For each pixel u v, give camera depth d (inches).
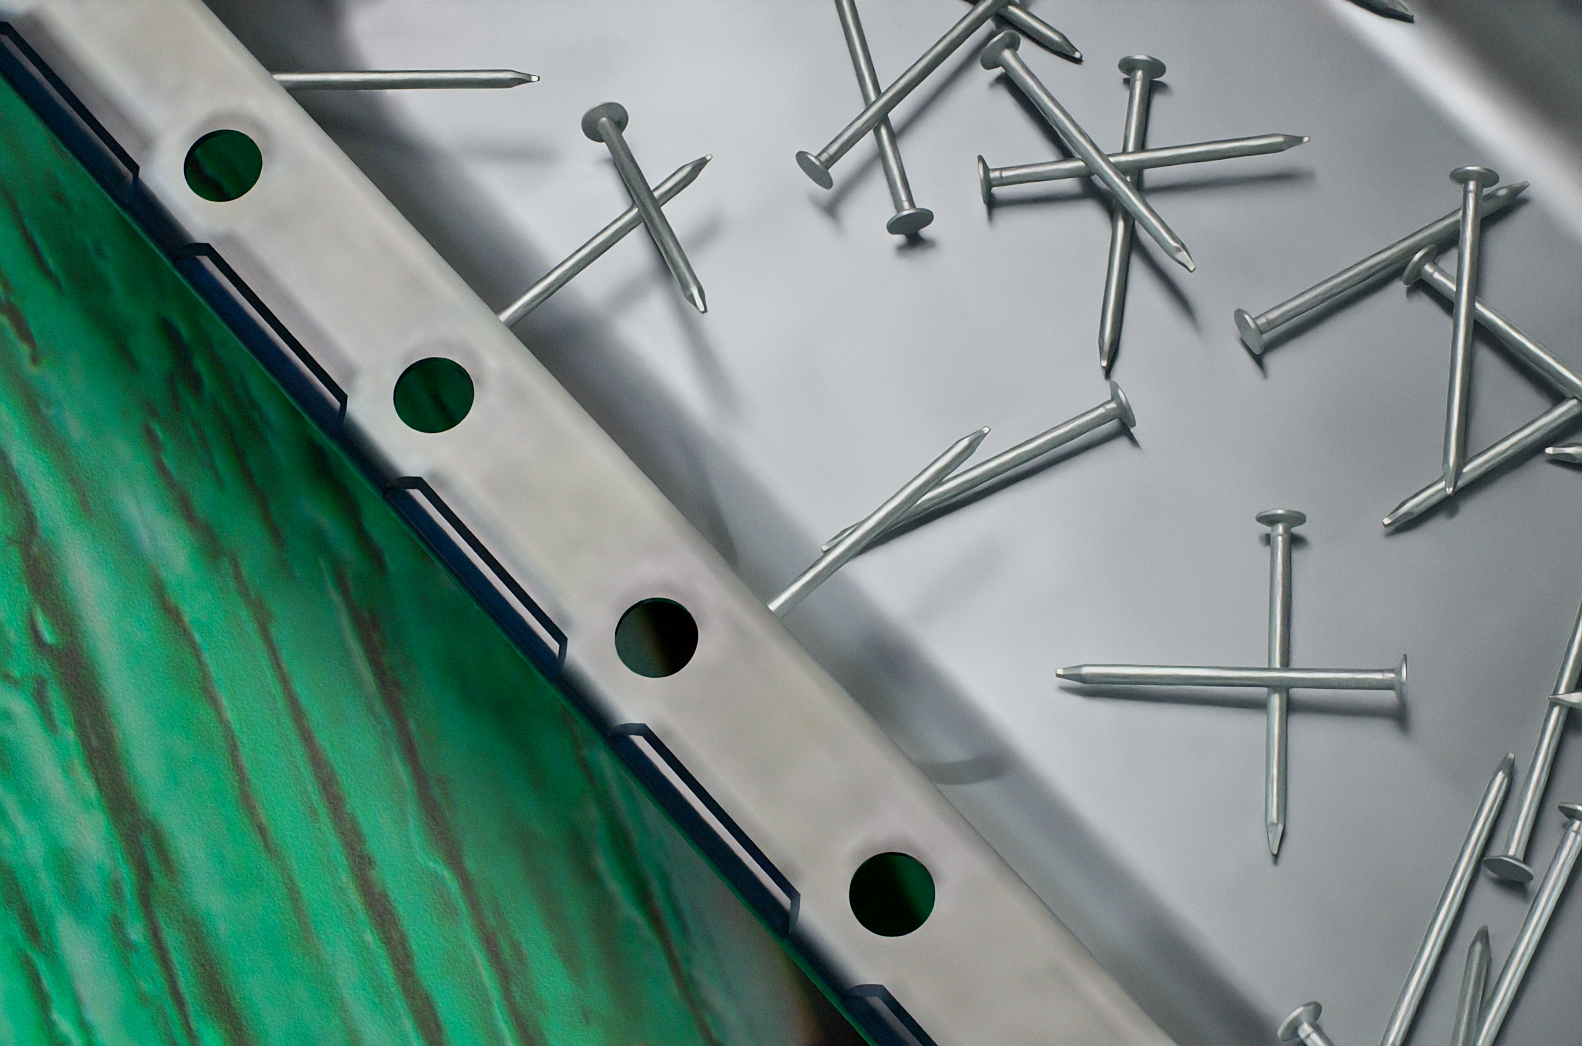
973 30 18.08
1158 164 17.74
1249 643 17.15
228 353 18.03
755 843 13.76
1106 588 17.29
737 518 17.45
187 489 17.80
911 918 16.86
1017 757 17.03
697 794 13.88
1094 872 16.79
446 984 16.89
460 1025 16.82
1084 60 18.23
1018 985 13.52
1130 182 17.81
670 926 16.92
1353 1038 16.49
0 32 15.17
